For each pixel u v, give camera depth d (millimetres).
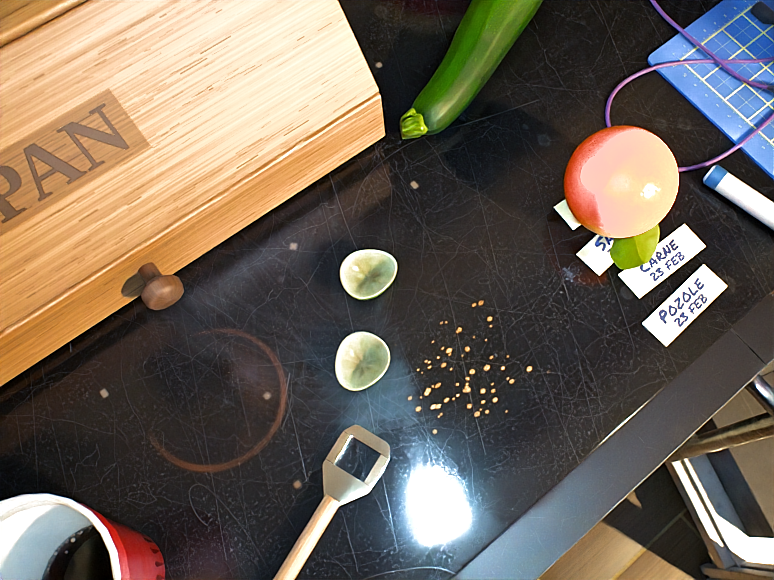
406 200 559
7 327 441
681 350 524
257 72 449
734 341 589
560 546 535
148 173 441
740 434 692
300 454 495
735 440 709
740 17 619
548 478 492
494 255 545
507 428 503
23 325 444
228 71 439
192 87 433
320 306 530
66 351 515
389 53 603
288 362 515
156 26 409
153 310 526
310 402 506
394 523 481
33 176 409
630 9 623
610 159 475
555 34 613
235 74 442
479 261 544
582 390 513
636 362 520
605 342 525
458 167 569
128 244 453
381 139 576
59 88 397
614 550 1343
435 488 489
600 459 556
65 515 415
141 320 524
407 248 546
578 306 533
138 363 513
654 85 598
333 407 506
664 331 527
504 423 504
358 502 485
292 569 460
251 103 455
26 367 485
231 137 458
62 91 399
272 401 506
